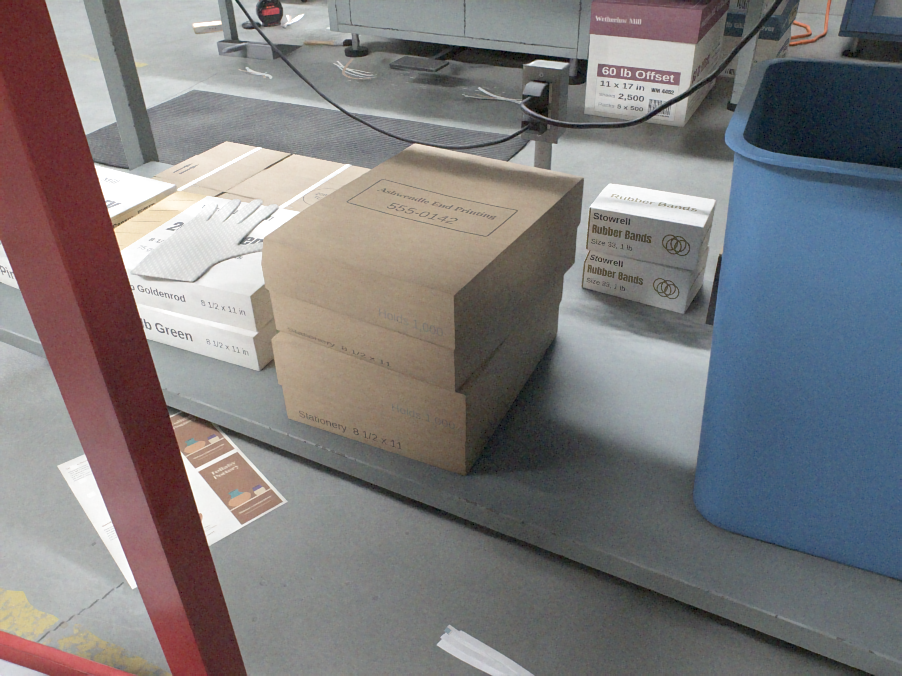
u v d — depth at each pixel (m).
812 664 0.838
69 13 3.637
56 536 1.012
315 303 0.777
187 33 3.259
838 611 0.662
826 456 0.637
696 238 0.986
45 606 0.923
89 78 2.744
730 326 0.610
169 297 0.969
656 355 0.971
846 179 0.503
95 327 0.400
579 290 1.104
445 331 0.702
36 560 0.980
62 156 0.362
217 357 0.983
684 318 1.038
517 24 2.510
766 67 0.677
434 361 0.734
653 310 1.056
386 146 2.117
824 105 0.701
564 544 0.741
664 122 2.217
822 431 0.624
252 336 0.934
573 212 0.880
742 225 0.559
